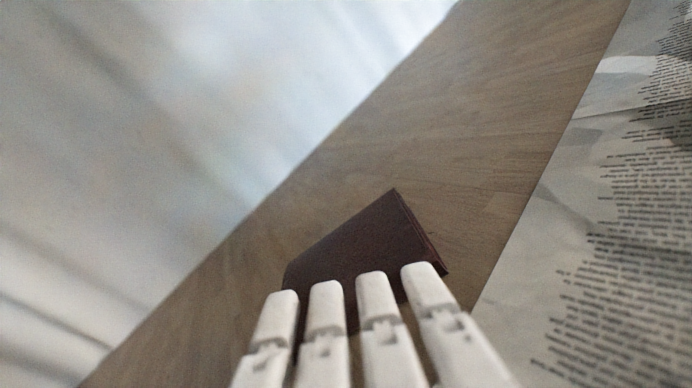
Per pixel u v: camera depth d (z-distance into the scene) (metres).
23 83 0.399
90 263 0.458
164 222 0.498
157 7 0.456
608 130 0.147
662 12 0.184
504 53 0.301
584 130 0.157
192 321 0.341
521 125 0.197
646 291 0.093
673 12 0.177
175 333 0.350
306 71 0.571
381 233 0.177
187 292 0.443
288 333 0.101
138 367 0.350
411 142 0.295
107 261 0.468
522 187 0.158
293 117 0.561
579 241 0.118
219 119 0.504
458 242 0.160
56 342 0.463
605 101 0.162
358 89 0.607
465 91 0.297
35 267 0.447
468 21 0.494
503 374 0.066
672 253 0.096
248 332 0.239
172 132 0.485
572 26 0.247
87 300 0.479
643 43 0.175
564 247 0.120
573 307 0.103
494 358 0.071
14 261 0.434
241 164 0.542
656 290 0.092
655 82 0.149
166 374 0.285
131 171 0.462
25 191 0.419
